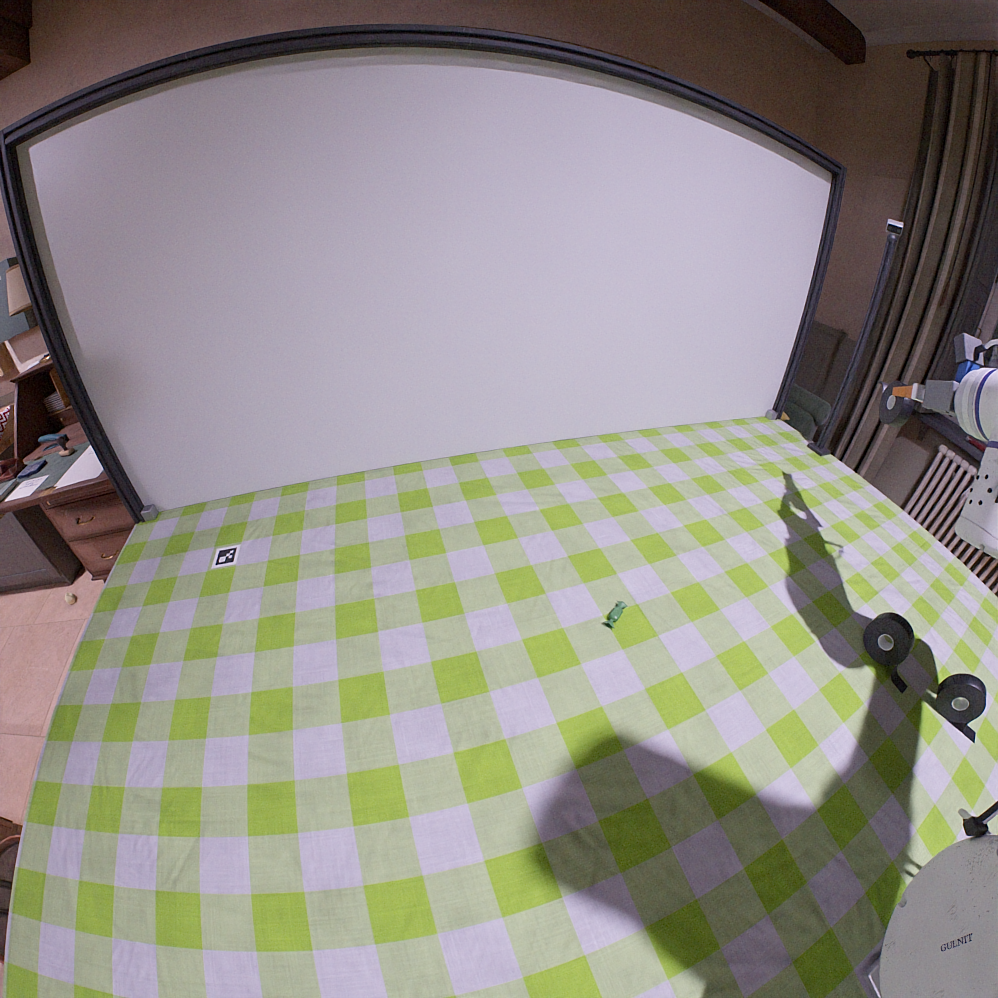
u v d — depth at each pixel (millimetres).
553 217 610
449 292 655
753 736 377
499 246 624
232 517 708
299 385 675
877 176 1072
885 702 367
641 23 901
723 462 874
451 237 593
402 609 552
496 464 851
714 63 1031
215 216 446
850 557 605
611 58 406
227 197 435
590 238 651
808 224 710
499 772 373
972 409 270
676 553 636
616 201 612
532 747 396
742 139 550
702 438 967
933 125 587
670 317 804
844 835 251
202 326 545
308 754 375
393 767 374
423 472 827
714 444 944
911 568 564
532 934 235
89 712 353
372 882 272
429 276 627
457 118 462
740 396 1024
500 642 510
